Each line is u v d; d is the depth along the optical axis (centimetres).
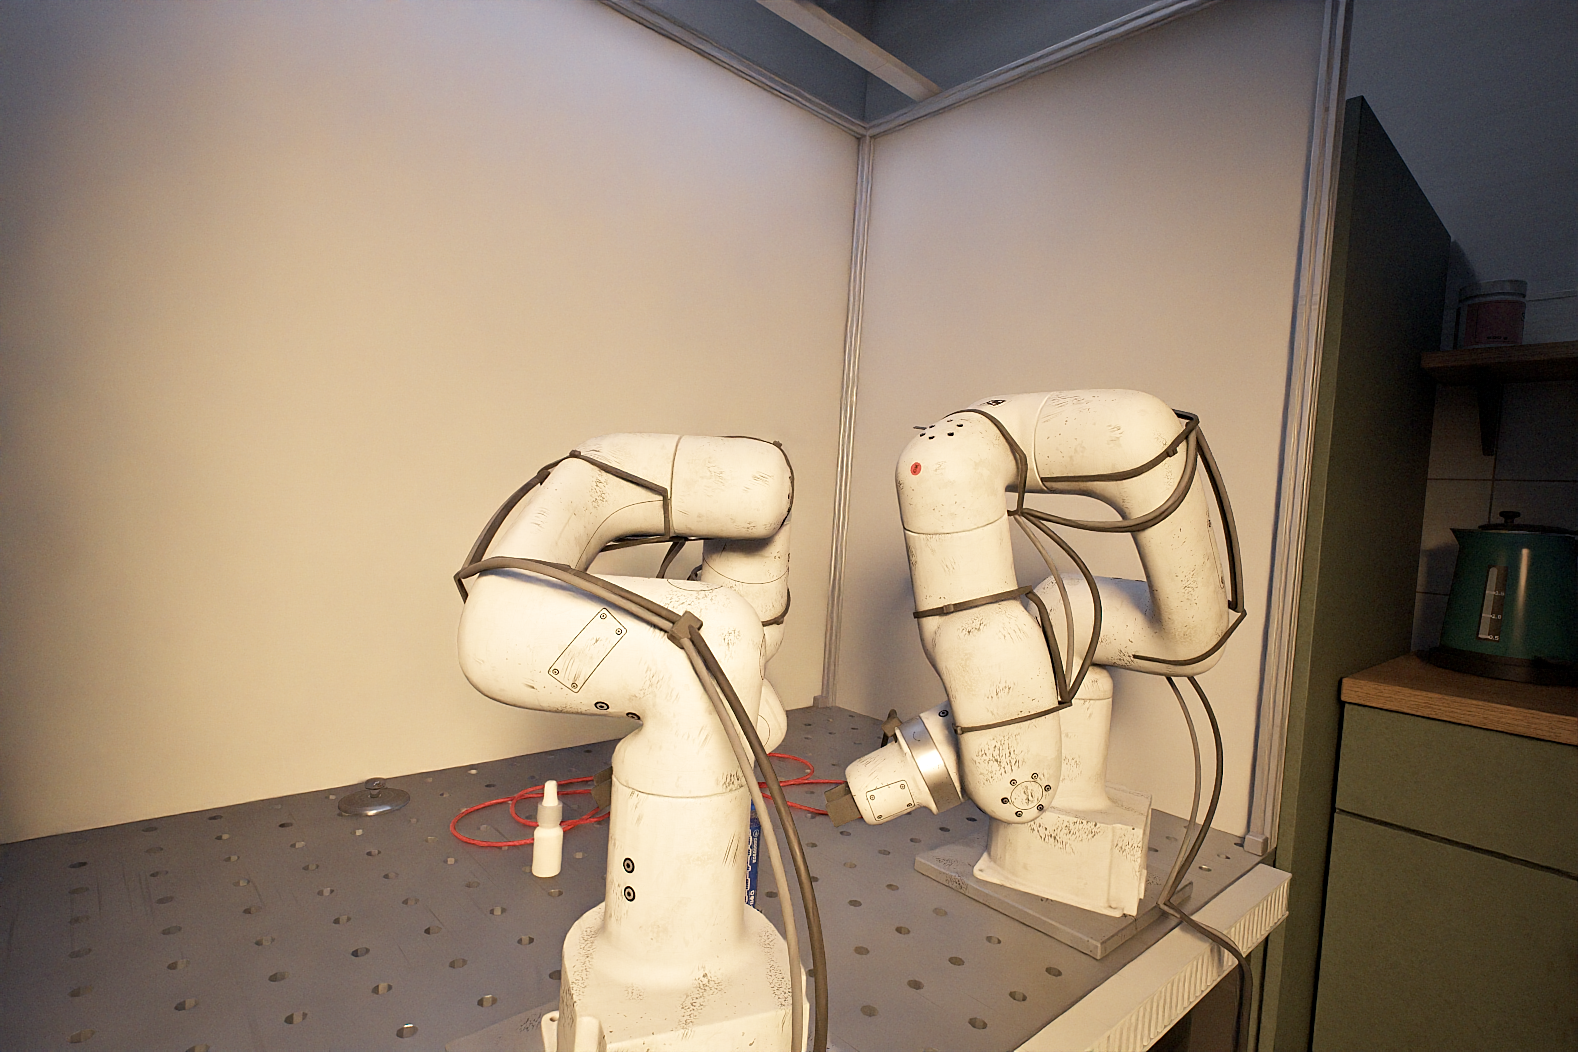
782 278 125.0
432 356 90.8
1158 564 58.5
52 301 69.3
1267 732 86.8
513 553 46.0
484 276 94.0
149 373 74.1
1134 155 100.8
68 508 71.0
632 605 40.2
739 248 118.9
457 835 76.6
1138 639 66.2
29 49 67.2
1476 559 117.0
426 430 90.9
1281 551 85.9
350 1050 47.5
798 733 119.6
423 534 91.5
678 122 110.2
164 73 73.2
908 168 128.3
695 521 59.5
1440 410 138.0
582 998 39.9
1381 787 103.8
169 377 75.1
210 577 78.3
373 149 85.2
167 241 74.2
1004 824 73.1
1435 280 130.9
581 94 100.4
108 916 59.8
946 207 122.5
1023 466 58.5
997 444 58.1
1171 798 95.8
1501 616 113.1
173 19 73.3
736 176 117.5
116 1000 50.6
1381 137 102.2
